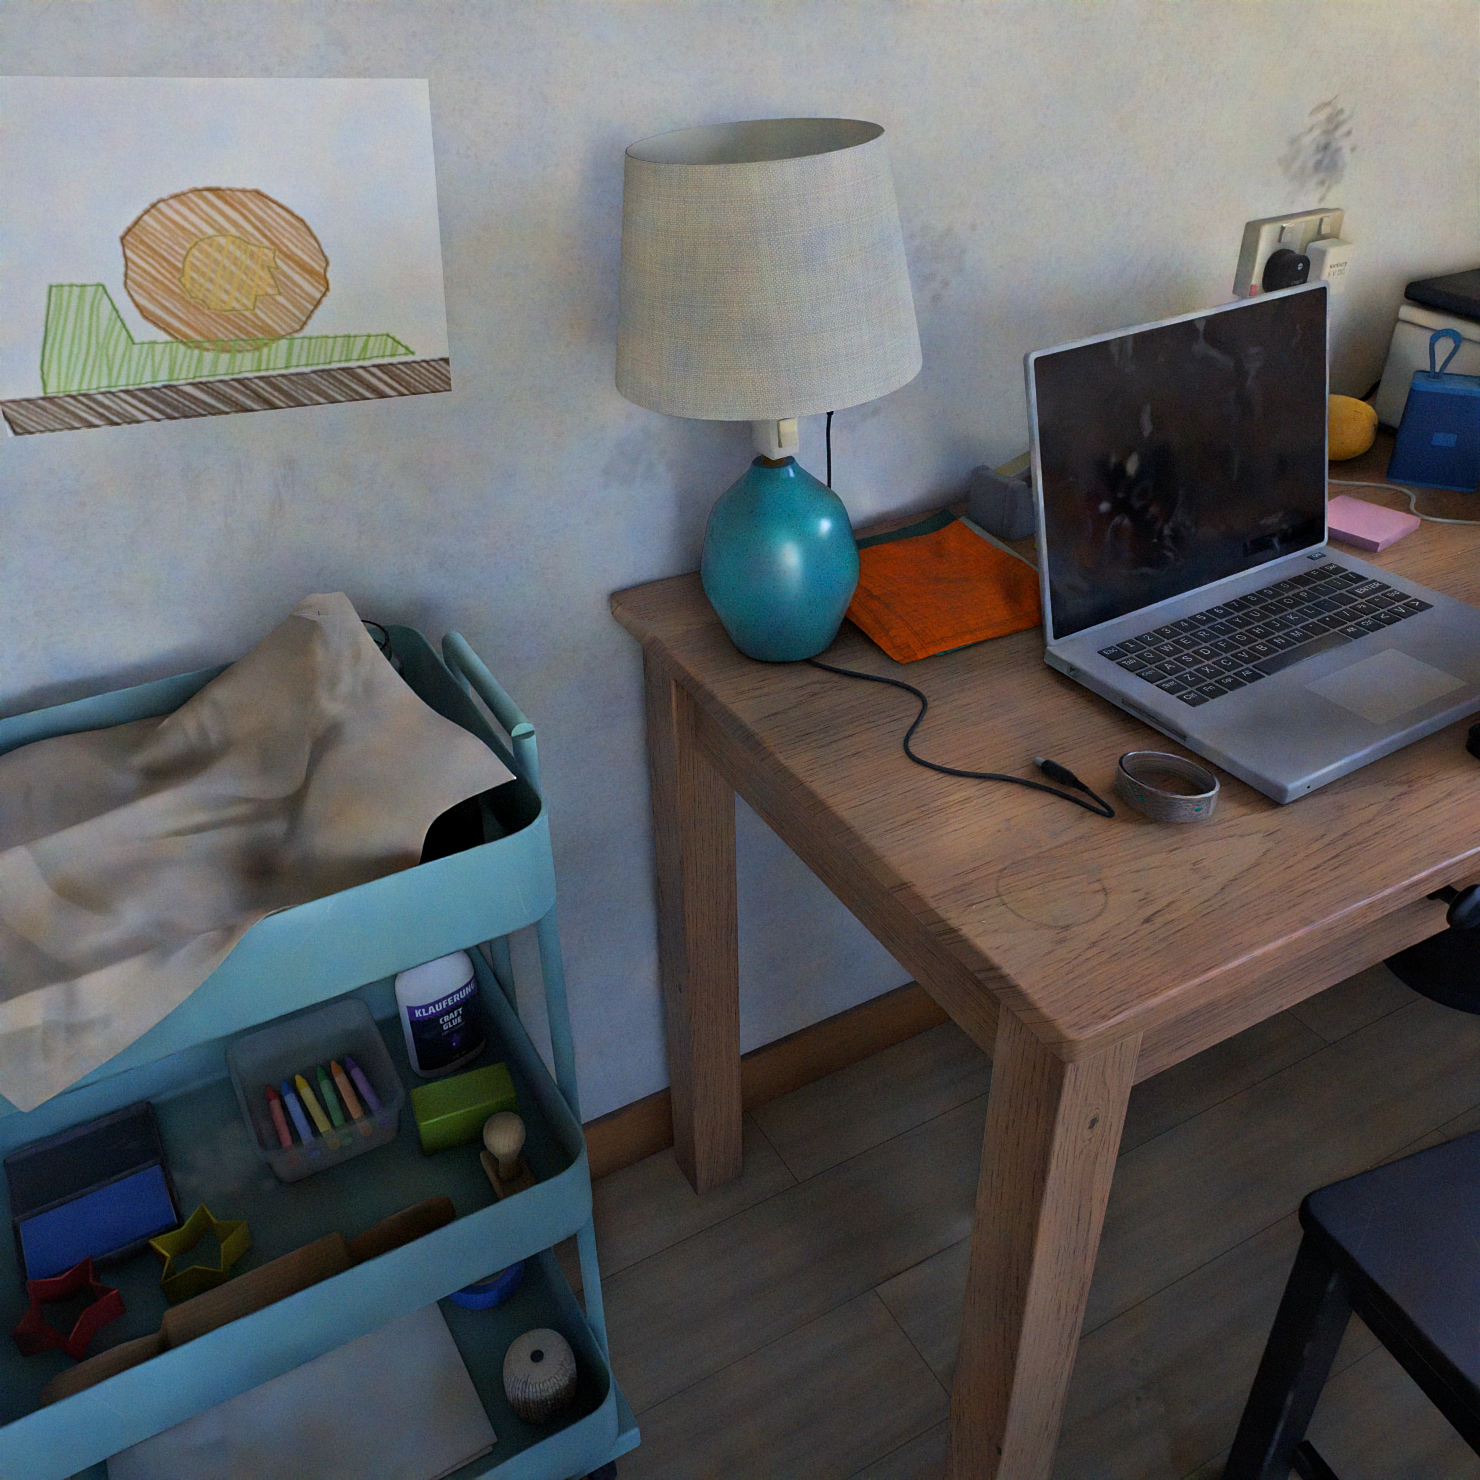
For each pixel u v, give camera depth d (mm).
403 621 1068
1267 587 1085
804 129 932
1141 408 1002
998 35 1079
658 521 1142
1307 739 901
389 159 897
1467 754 912
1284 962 772
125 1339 933
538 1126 1079
